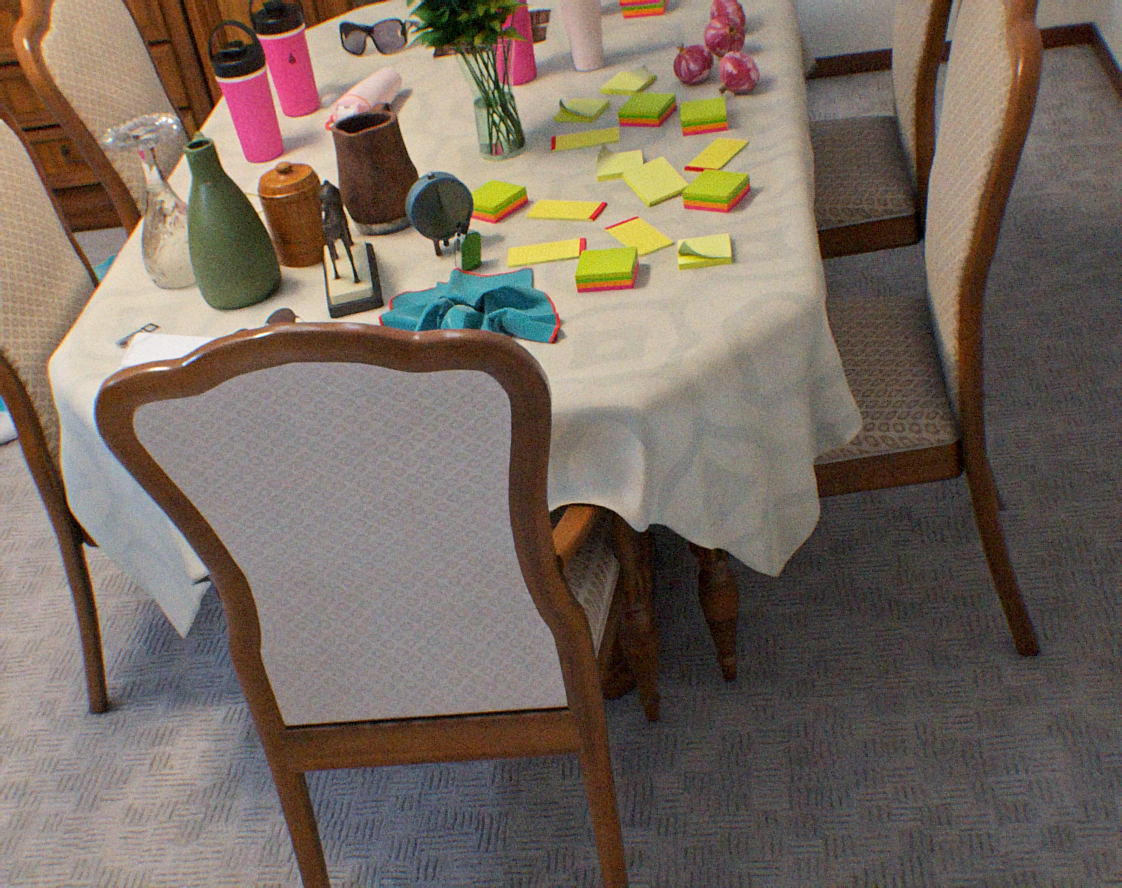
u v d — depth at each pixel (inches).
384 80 119.33
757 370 84.06
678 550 120.12
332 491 74.08
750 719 104.16
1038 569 111.54
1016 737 98.99
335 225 92.16
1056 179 159.20
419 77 125.12
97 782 109.70
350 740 85.02
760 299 86.26
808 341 86.27
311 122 120.98
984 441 95.62
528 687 82.27
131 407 70.47
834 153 127.67
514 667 81.55
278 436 71.61
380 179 99.77
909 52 118.04
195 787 107.66
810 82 190.13
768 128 105.71
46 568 132.34
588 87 117.38
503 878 96.56
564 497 83.23
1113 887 88.64
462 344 66.79
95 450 93.37
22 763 112.64
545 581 77.67
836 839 94.73
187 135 136.24
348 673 82.70
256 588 79.62
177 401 70.24
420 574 78.08
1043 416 126.43
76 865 103.49
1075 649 104.45
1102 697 100.55
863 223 122.12
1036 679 102.81
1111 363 130.93
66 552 107.07
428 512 74.81
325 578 78.69
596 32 118.28
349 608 79.89
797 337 85.31
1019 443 124.02
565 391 81.94
